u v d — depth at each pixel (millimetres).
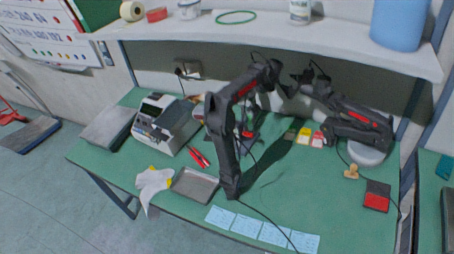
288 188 1007
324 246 841
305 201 966
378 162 1060
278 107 1312
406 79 943
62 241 1584
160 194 980
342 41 710
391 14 610
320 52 713
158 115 1116
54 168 2107
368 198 954
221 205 953
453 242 730
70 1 829
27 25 1462
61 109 2505
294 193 991
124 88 1682
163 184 1005
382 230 873
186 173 1051
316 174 1053
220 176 904
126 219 1770
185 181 1020
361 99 1102
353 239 855
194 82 1370
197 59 1234
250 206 952
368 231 873
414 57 667
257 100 1323
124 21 1012
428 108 1022
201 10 981
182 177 1036
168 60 1299
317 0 830
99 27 965
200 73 1270
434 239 828
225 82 1298
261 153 1132
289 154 1128
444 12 675
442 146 1112
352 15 830
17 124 2635
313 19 847
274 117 1297
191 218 911
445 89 887
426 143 1140
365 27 813
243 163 1094
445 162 1074
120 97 1794
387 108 1085
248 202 964
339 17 855
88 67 1637
